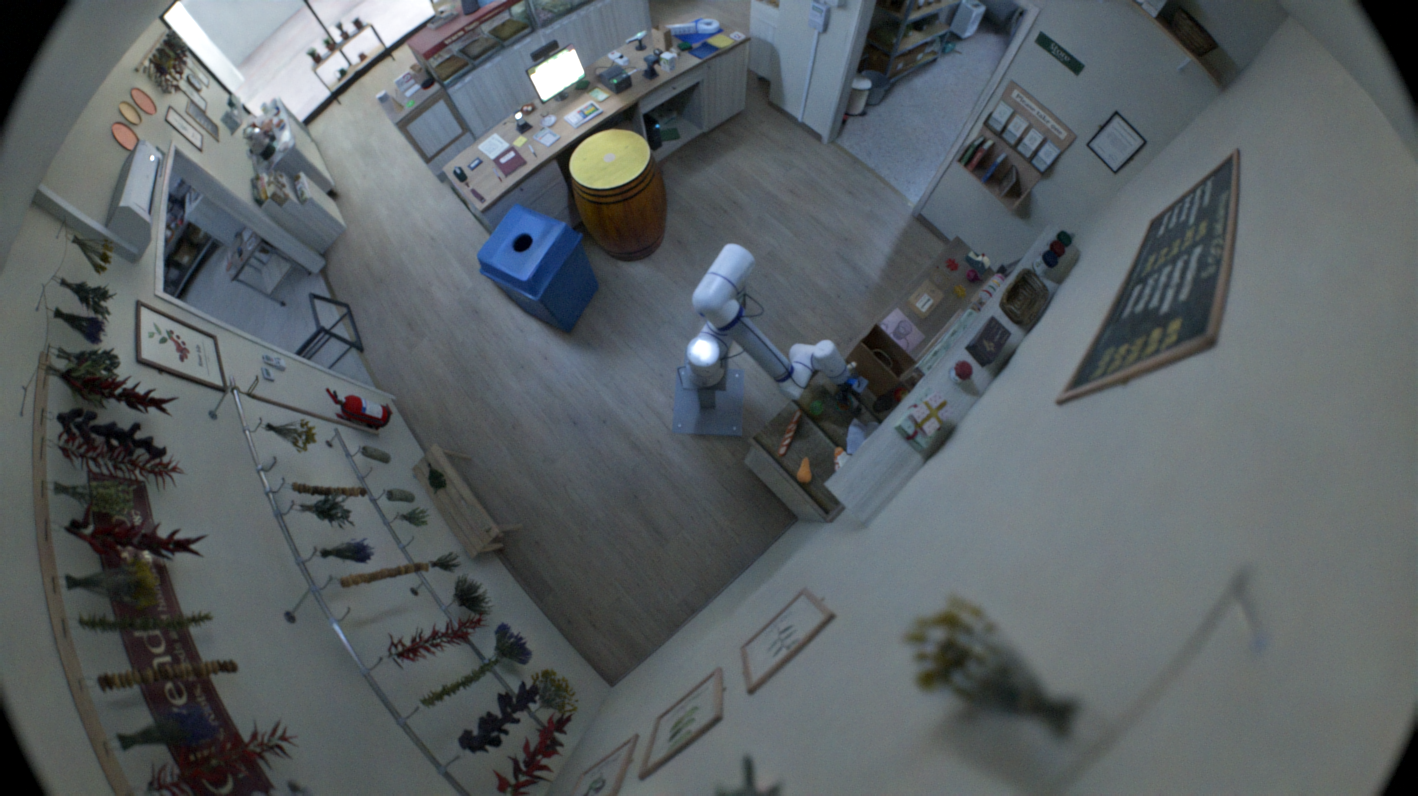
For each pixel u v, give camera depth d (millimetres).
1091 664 345
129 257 838
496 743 1216
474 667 1794
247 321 3433
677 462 3099
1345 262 170
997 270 2852
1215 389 415
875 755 517
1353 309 154
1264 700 124
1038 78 1726
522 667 2127
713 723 1037
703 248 3410
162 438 855
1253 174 485
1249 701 138
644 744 1272
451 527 2581
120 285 774
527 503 3053
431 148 3237
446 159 3460
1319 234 234
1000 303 1687
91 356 521
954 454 1376
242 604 886
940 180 2961
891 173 3559
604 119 2624
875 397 2248
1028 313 1688
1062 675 371
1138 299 841
